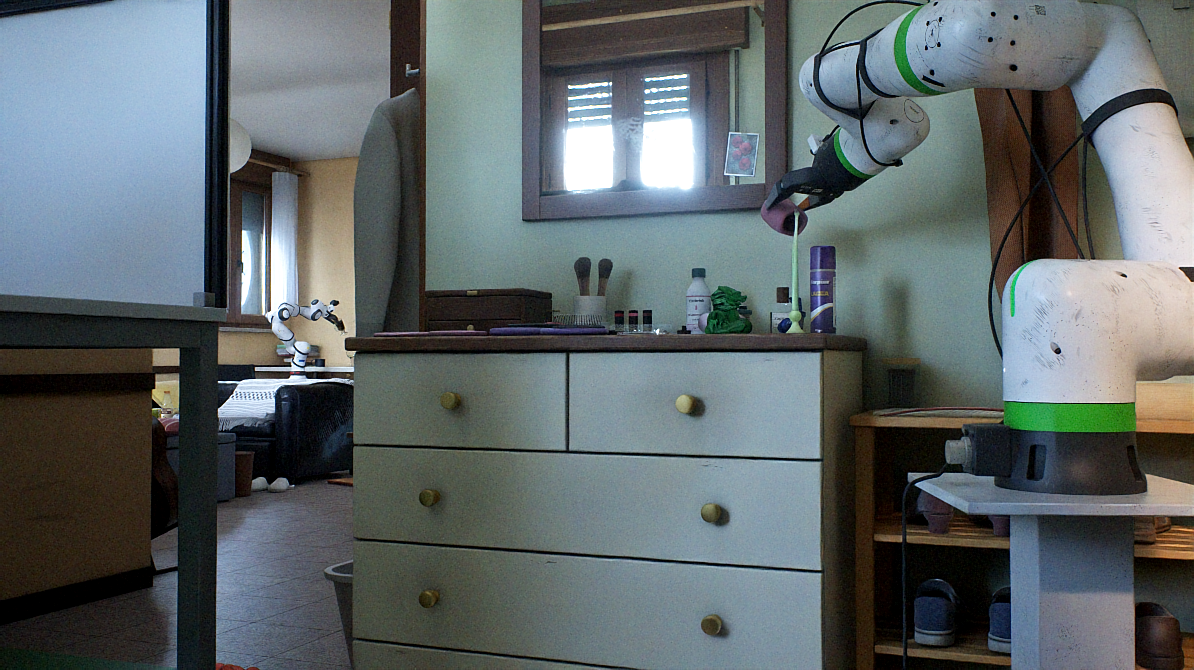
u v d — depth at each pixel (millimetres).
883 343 2206
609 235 2429
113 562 3836
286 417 7164
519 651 1982
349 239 10349
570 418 1956
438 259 2587
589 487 1939
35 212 2249
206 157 2063
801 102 2278
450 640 2035
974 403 2140
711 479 1858
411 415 2076
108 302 1803
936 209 2174
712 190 2321
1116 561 1173
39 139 2249
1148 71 1371
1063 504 1086
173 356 9135
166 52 2139
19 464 3486
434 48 2603
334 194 10422
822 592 1790
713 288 2339
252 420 7307
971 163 2152
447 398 2014
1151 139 1331
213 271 2051
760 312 2300
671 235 2376
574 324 2081
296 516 5783
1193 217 1264
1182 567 2002
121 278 2166
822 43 2264
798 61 2282
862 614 1893
